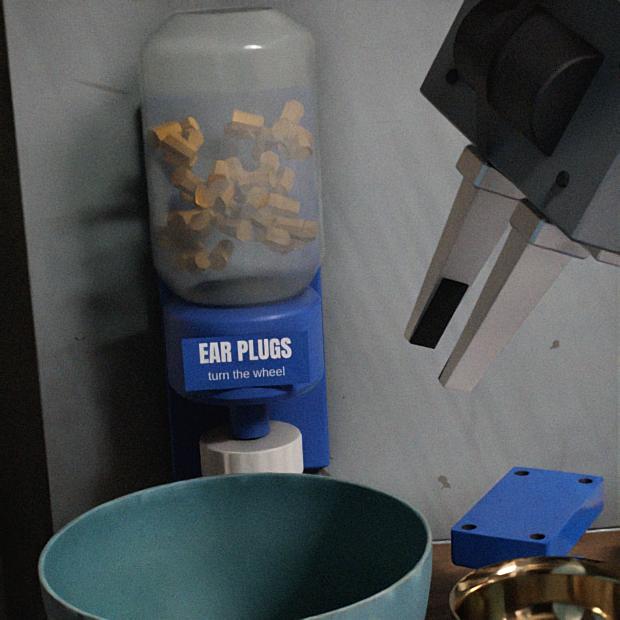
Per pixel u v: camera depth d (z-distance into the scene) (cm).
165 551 79.1
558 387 98.6
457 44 59.0
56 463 97.5
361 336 96.8
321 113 93.2
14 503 126.3
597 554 97.4
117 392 96.6
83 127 92.4
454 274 63.3
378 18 92.1
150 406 97.0
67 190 93.3
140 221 94.0
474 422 98.8
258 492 79.8
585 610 72.3
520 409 98.8
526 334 97.6
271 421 93.7
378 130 93.7
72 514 98.4
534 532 79.0
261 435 90.4
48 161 92.8
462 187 62.4
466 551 79.8
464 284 63.6
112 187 93.4
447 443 99.0
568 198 54.6
